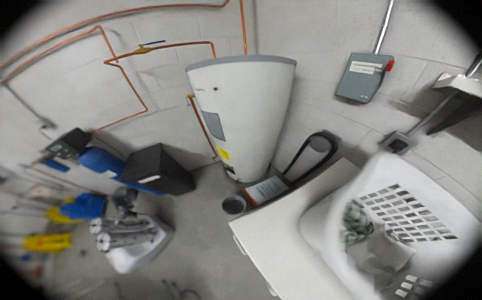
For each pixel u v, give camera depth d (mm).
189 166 1477
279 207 317
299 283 99
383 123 274
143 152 846
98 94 411
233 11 301
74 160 541
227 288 345
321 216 149
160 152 838
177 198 1191
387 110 239
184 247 695
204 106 478
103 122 557
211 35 428
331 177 378
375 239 128
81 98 356
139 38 286
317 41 280
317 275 107
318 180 379
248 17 357
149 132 837
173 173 914
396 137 225
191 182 1281
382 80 173
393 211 182
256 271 484
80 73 254
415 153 181
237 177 1188
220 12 293
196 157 1389
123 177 616
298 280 107
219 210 1058
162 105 718
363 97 263
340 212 98
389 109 230
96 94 403
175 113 823
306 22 227
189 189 1195
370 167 143
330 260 55
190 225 908
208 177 1448
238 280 415
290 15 235
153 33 295
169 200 1165
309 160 833
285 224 265
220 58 247
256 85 330
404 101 167
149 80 530
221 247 710
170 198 1189
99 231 326
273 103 415
